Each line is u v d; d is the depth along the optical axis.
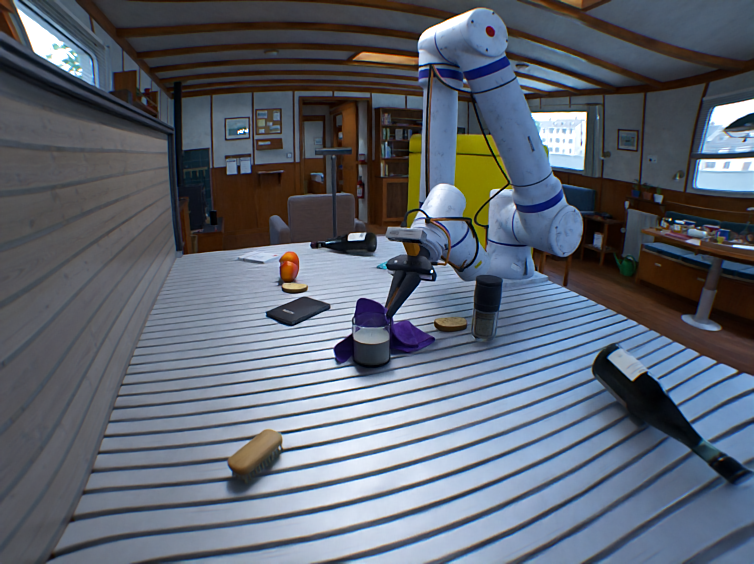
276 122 5.422
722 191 2.872
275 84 5.154
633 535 0.365
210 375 0.740
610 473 0.454
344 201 3.091
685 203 3.236
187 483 0.465
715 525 0.363
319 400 0.670
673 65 2.707
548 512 0.417
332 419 0.619
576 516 0.392
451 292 1.186
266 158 5.556
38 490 0.330
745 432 0.498
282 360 0.801
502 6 2.052
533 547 0.360
